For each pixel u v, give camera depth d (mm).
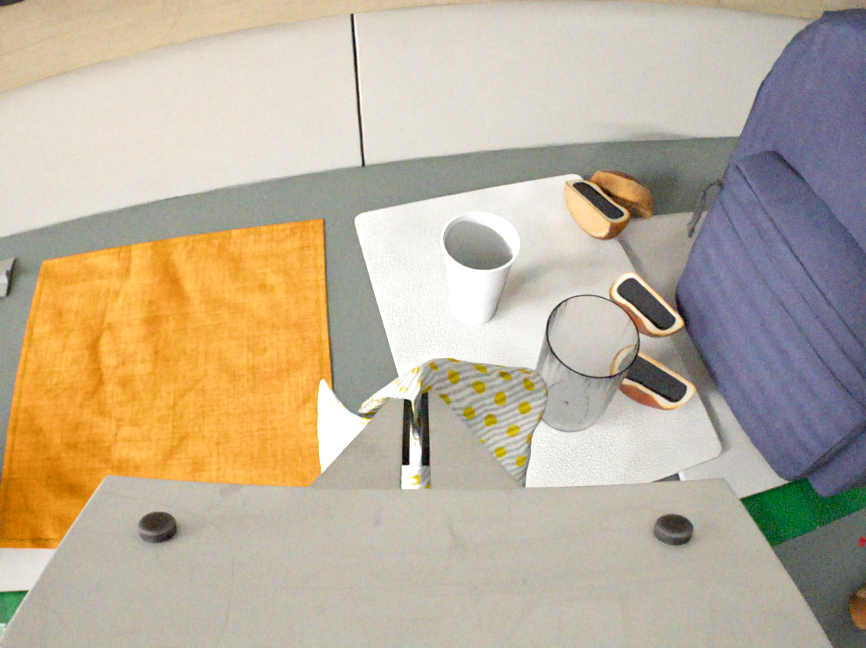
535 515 97
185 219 732
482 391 208
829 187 421
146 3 514
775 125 464
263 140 718
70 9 493
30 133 622
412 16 615
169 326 653
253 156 734
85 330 651
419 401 184
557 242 703
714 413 599
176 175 732
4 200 688
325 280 683
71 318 659
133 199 746
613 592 80
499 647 72
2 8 465
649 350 632
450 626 76
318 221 725
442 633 74
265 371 626
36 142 635
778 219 451
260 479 568
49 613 72
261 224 725
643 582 81
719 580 80
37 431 588
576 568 85
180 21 541
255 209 737
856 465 480
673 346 634
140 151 688
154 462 575
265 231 718
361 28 618
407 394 184
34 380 619
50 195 705
